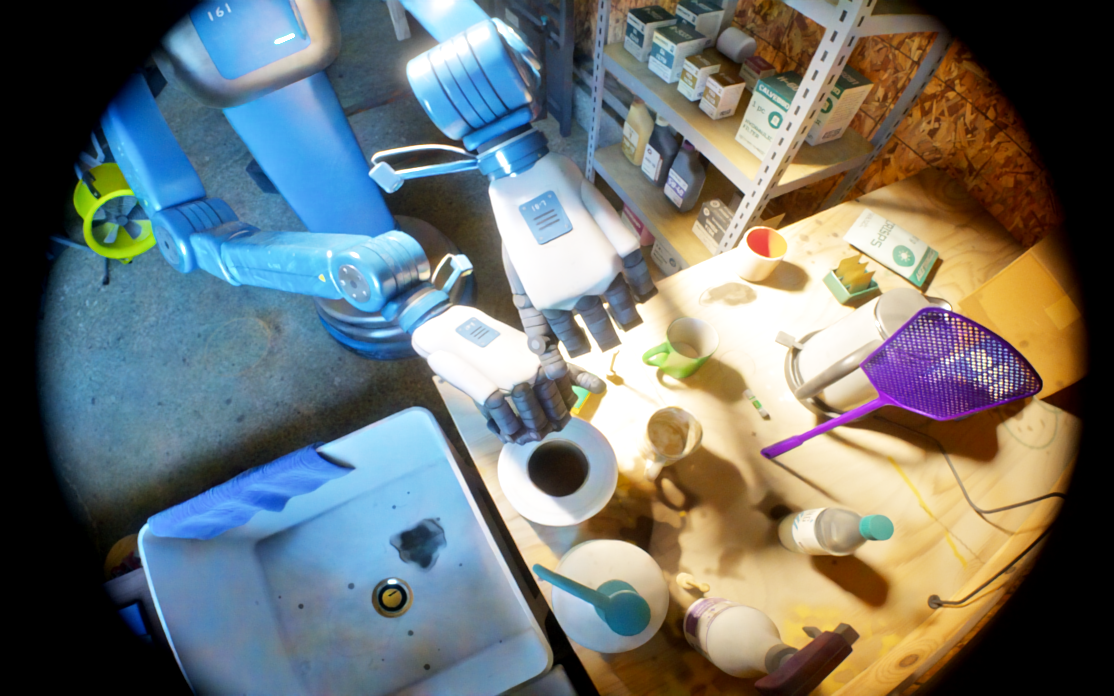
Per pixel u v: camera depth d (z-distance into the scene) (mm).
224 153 2301
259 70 750
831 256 871
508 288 1892
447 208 2091
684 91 1079
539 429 486
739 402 733
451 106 337
